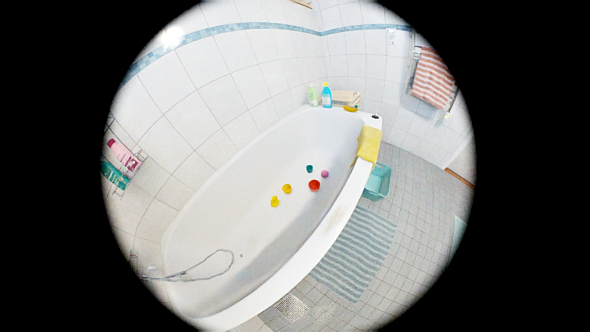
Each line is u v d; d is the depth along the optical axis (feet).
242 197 2.369
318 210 2.160
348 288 1.161
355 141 2.157
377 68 1.766
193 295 0.556
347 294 1.066
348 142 2.423
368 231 1.860
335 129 2.532
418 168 2.168
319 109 2.475
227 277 1.365
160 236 1.067
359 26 1.015
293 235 1.951
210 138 1.574
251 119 2.028
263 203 2.638
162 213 1.131
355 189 0.965
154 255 0.641
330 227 0.814
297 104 2.773
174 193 1.307
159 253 0.776
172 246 1.025
